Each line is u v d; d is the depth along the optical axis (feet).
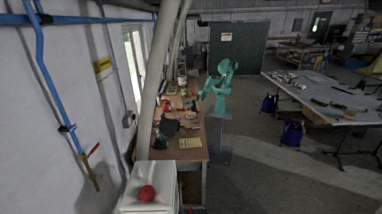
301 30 31.381
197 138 5.607
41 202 2.159
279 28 31.196
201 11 29.801
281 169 8.064
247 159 8.704
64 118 2.386
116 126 4.430
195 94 8.769
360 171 7.817
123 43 5.088
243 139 10.151
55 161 2.401
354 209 6.303
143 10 7.111
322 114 7.577
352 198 6.682
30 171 2.024
